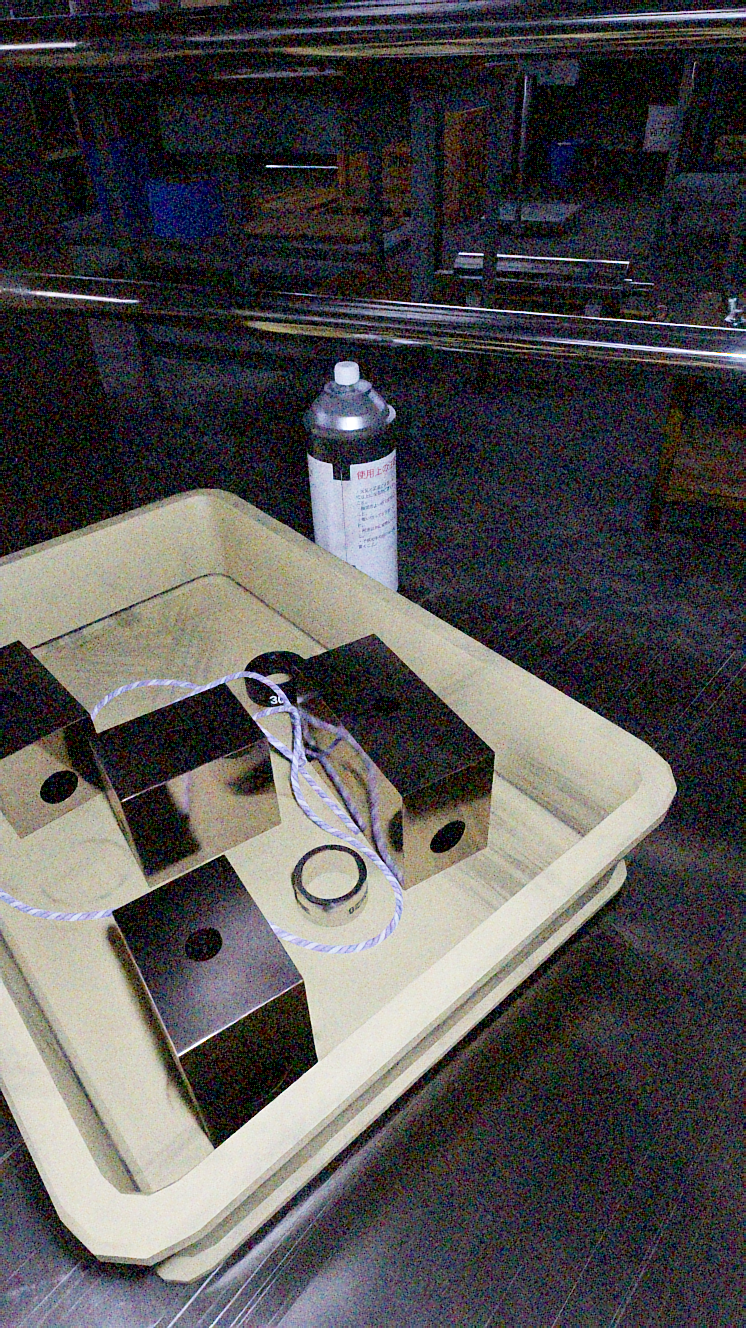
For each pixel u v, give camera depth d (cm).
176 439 226.4
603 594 157.4
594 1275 30.6
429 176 171.5
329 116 171.8
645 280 351.8
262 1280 30.8
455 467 205.8
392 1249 31.4
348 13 44.1
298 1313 29.9
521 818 46.9
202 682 57.9
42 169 61.8
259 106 176.3
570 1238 31.5
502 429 224.6
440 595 68.1
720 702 56.2
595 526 179.0
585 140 570.3
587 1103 35.5
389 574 63.3
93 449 73.8
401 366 201.0
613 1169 33.4
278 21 45.6
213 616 64.5
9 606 58.6
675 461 175.6
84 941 41.3
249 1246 31.7
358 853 45.3
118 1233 24.7
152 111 596.1
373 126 184.6
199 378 267.3
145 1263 24.7
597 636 62.8
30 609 59.8
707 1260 30.8
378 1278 30.7
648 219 463.4
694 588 158.0
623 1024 38.2
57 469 70.2
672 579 160.9
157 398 235.8
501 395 245.7
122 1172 31.1
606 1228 31.8
